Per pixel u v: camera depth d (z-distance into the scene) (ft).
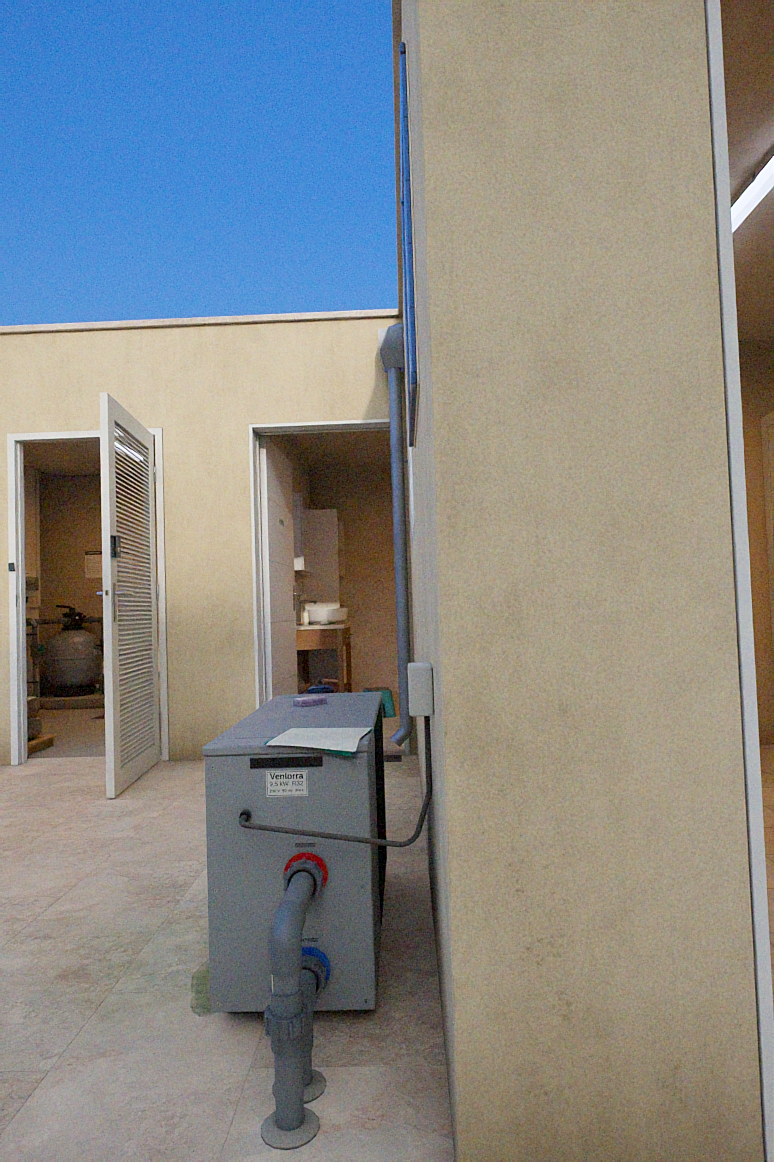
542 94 3.719
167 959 6.258
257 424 15.000
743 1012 3.515
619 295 3.668
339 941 5.084
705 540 3.608
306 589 23.232
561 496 3.637
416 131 4.453
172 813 10.866
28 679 24.133
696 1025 3.519
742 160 8.669
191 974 5.984
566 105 3.713
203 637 14.873
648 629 3.599
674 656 3.590
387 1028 5.125
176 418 15.067
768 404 14.729
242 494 14.965
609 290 3.670
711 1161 3.492
